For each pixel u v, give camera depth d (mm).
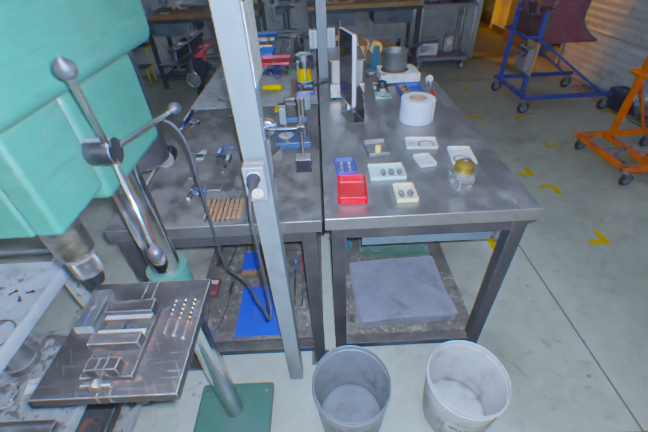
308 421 1483
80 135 523
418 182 1252
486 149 1416
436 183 1242
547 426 1430
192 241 1166
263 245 1079
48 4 437
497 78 4200
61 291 2103
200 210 1177
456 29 5157
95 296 805
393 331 1642
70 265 591
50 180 457
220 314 1757
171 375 675
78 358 711
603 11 4119
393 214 1117
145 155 784
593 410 1469
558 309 1859
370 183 1260
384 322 1655
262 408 1489
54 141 468
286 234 1158
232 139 1584
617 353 1657
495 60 5326
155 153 800
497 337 1747
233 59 735
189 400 1571
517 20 3774
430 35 5237
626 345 1687
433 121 1642
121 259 2295
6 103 371
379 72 2066
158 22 4421
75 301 2039
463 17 5027
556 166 2947
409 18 4565
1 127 368
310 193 1227
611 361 1629
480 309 1460
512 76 4229
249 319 1720
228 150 1503
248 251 2060
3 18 373
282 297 1243
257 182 840
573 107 3864
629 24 3778
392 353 1705
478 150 1412
